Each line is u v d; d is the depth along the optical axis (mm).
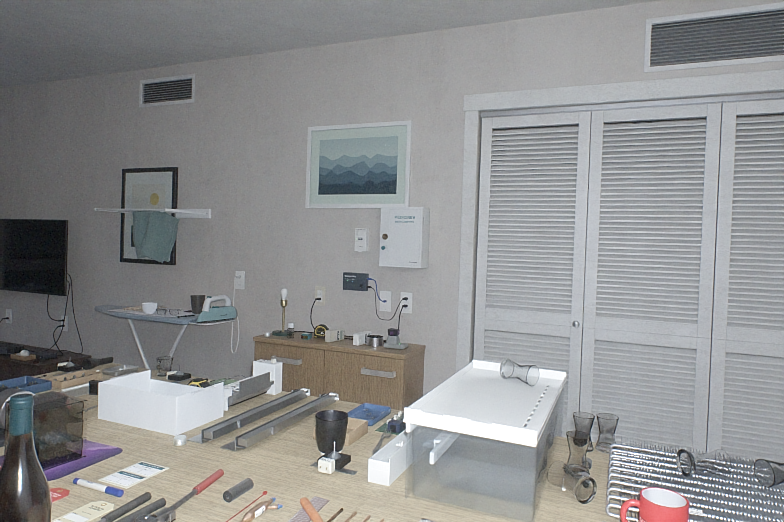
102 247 3922
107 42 3261
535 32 2704
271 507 1070
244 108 3415
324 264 3189
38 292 4066
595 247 2625
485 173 2837
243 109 3418
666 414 2508
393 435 1521
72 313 4050
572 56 2635
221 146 3489
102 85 3916
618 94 2533
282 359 2895
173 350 3293
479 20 2764
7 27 3076
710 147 2431
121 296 3848
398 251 2874
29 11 2843
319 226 3202
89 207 3974
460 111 2858
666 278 2525
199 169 3561
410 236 2847
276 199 3322
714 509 1066
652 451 1350
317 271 3208
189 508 1071
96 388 1887
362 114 3087
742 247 2404
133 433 1468
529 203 2753
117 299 3864
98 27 3030
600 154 2614
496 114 2809
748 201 2390
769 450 2356
